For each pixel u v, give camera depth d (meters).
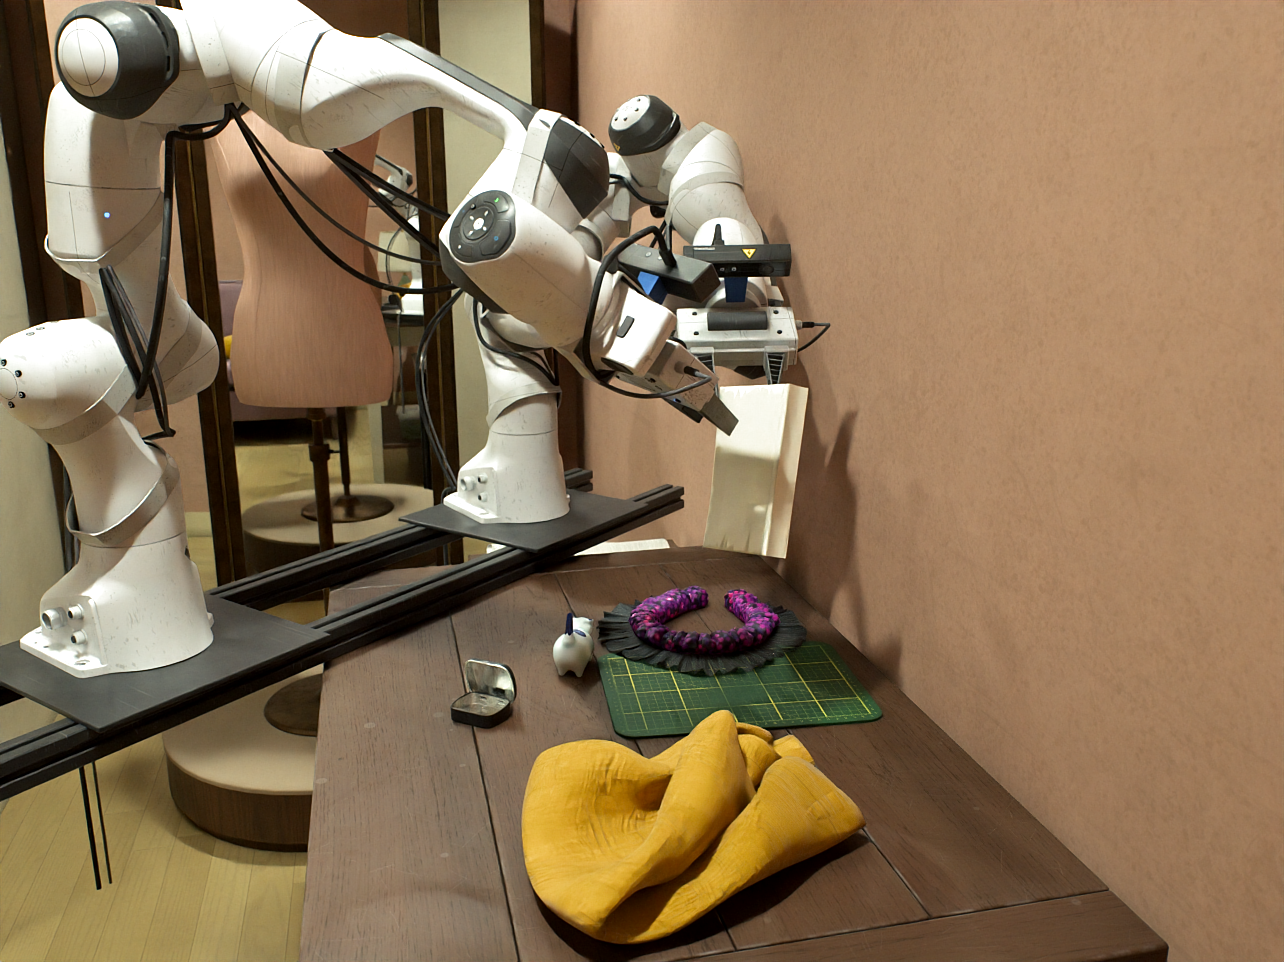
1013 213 1.059
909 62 1.239
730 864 0.907
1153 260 0.874
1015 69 1.041
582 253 0.977
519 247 0.925
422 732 1.212
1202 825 0.860
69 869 2.258
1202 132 0.815
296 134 1.053
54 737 1.119
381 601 1.483
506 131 1.024
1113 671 0.955
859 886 0.946
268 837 2.286
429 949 0.870
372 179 1.114
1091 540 0.973
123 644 1.249
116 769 2.642
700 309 1.344
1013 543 1.095
